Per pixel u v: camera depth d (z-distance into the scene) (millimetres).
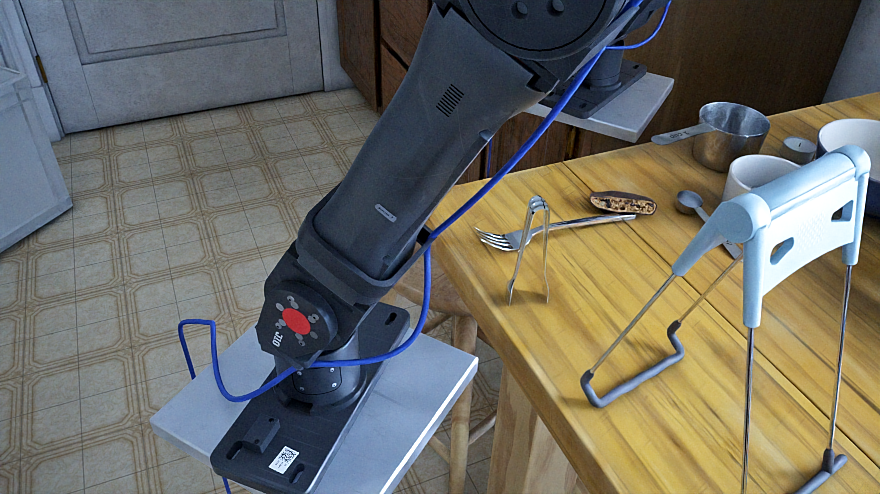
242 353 552
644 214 730
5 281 1767
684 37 1171
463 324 1058
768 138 887
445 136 312
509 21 250
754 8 1197
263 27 2408
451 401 530
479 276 661
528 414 828
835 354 593
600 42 265
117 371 1548
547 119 352
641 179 802
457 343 1081
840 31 1326
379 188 347
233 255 1875
